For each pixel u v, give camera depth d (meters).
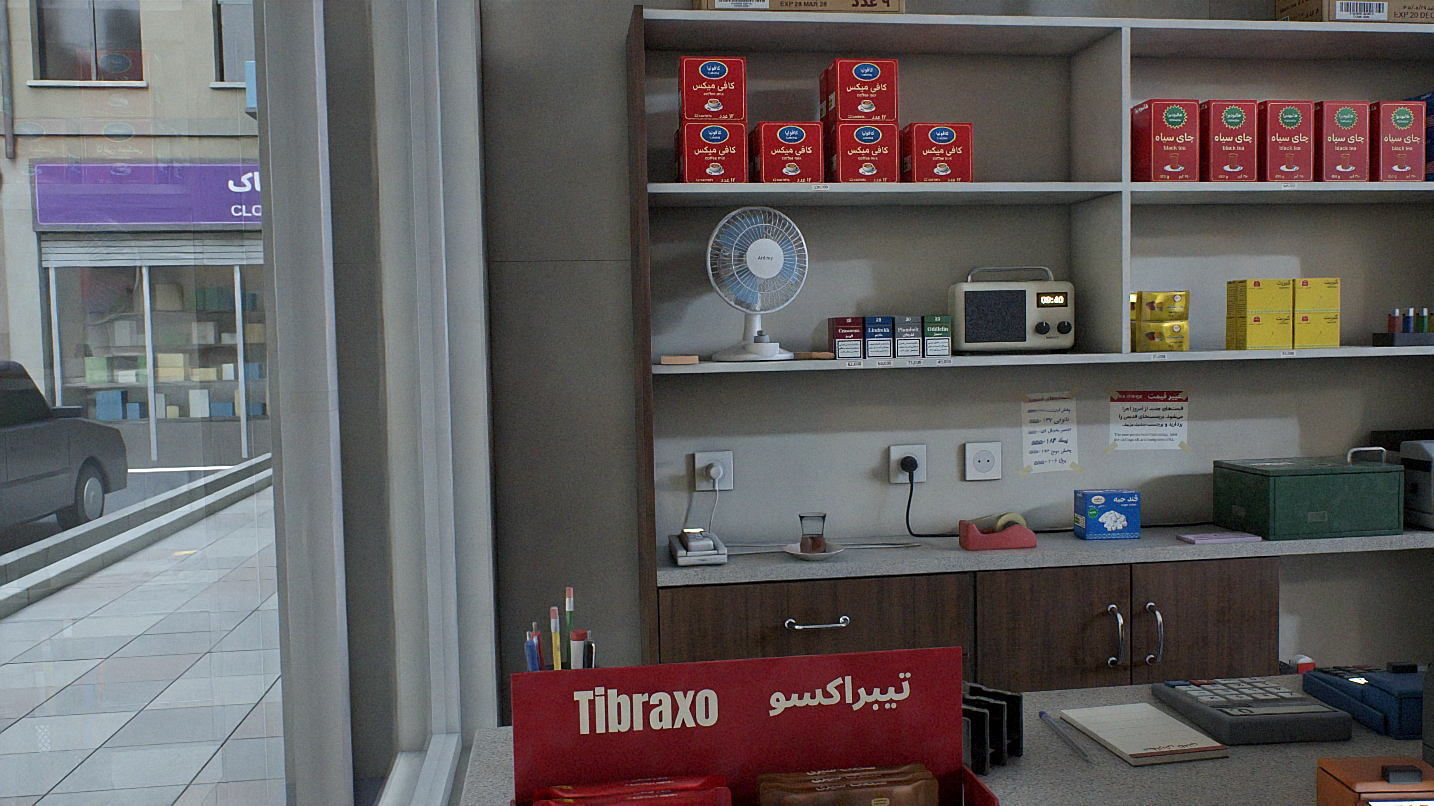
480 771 1.145
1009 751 1.152
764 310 2.323
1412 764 0.970
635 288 2.325
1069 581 2.331
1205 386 2.638
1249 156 2.400
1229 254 2.629
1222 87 2.606
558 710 0.808
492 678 2.258
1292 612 2.697
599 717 0.812
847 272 2.508
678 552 2.235
